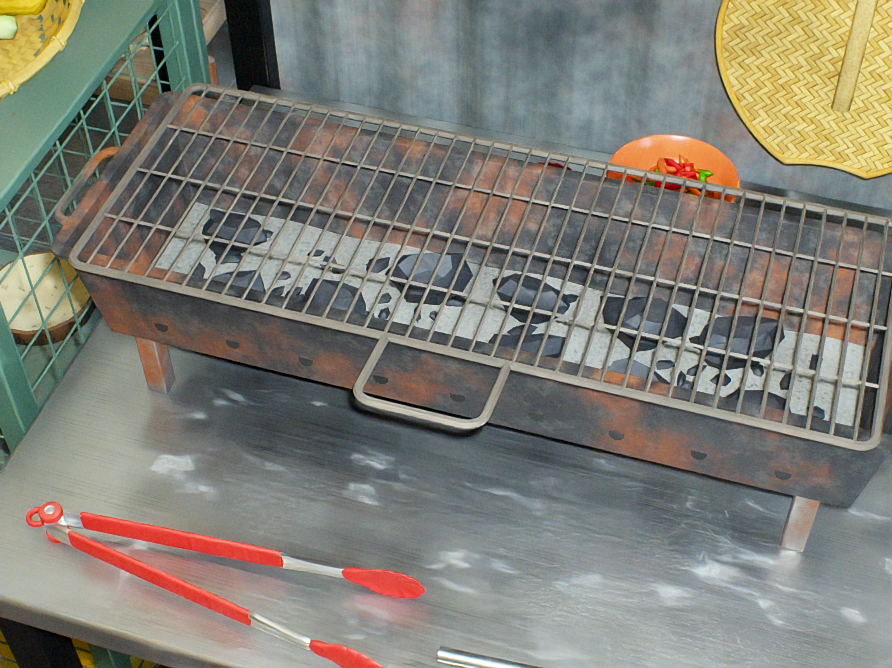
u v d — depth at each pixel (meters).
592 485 0.994
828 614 0.922
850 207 1.188
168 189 1.065
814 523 0.971
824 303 0.984
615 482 0.996
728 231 0.970
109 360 1.076
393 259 1.055
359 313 0.993
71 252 0.928
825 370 0.980
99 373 1.067
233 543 0.934
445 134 1.008
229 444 1.021
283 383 1.060
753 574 0.943
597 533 0.967
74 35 1.139
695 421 0.876
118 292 0.964
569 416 0.917
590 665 0.898
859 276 0.961
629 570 0.946
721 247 0.980
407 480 0.998
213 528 0.971
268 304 0.904
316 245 0.930
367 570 0.917
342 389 1.055
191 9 1.255
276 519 0.976
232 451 1.016
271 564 0.940
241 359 0.989
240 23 1.260
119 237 1.007
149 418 1.037
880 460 0.849
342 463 1.009
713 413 0.833
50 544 0.963
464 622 0.920
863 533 0.965
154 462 1.010
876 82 1.075
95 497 0.989
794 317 0.999
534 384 0.898
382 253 1.059
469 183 1.012
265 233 1.055
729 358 0.961
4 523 0.975
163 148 1.049
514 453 1.014
